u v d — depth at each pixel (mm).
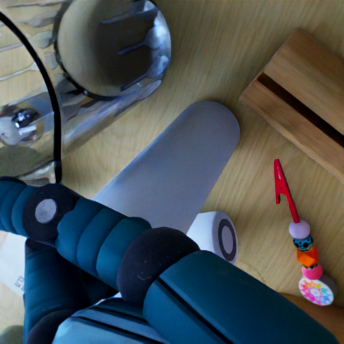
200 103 278
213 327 62
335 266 312
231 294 66
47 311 79
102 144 340
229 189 315
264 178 299
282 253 325
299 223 294
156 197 177
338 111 223
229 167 305
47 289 85
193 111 264
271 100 234
